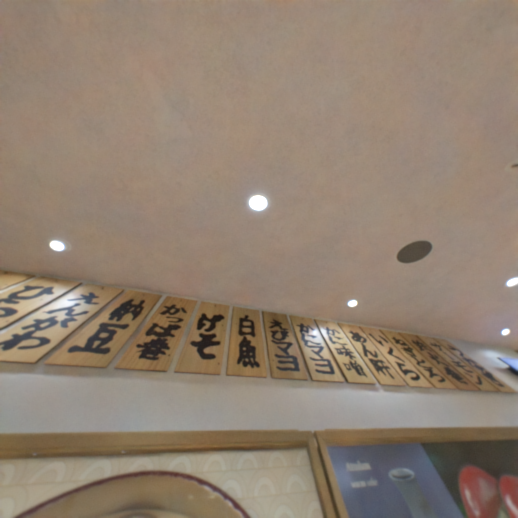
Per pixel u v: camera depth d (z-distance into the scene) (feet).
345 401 2.383
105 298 2.735
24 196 2.172
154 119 1.809
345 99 1.806
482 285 3.775
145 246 2.700
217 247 2.790
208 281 3.219
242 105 1.786
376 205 2.525
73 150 1.924
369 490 1.613
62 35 1.455
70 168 2.024
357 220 2.652
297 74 1.676
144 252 2.763
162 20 1.440
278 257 2.984
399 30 1.549
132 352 2.107
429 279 3.555
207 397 1.946
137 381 1.890
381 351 3.558
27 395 1.551
